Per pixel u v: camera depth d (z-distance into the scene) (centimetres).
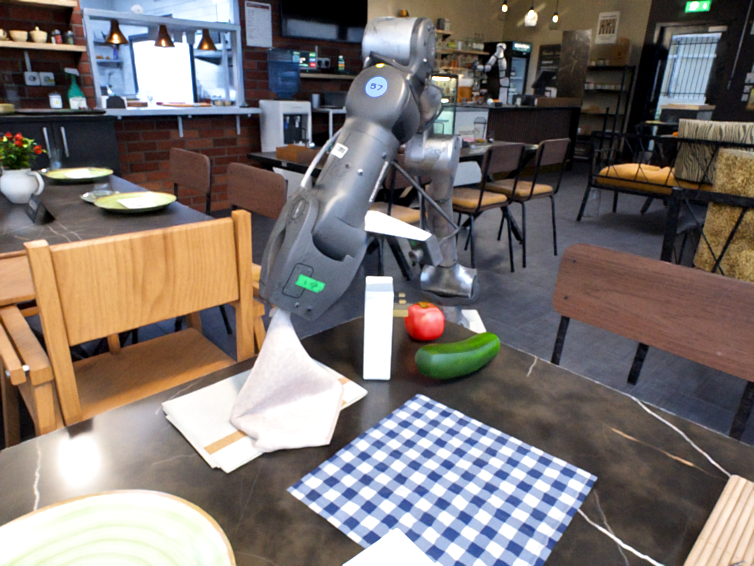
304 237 50.0
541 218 469.2
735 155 164.2
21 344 78.5
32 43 300.3
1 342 74.9
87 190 176.9
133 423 57.3
